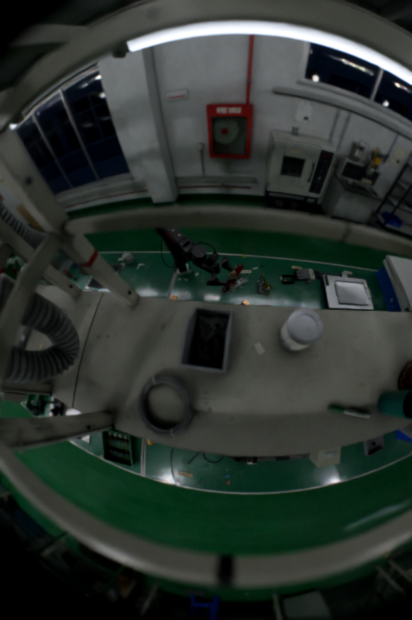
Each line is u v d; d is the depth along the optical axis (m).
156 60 0.757
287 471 0.577
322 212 2.944
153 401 0.331
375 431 0.310
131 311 0.442
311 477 0.553
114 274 0.345
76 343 0.310
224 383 0.375
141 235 2.375
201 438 0.302
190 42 0.639
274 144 1.547
